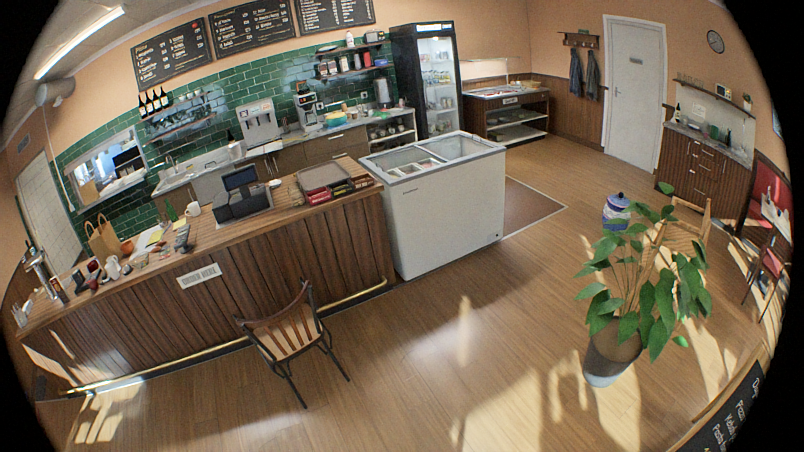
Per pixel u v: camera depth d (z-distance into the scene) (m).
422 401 1.677
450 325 2.128
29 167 2.432
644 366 1.468
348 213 2.003
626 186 3.290
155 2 1.846
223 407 1.717
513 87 4.567
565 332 1.876
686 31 1.987
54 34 0.805
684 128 2.477
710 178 2.241
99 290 1.421
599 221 2.810
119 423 1.471
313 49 3.437
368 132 3.857
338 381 1.864
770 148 1.294
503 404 1.563
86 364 1.514
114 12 1.386
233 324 1.988
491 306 2.206
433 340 2.044
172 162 3.207
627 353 1.303
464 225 2.509
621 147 3.851
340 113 3.472
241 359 2.067
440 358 1.915
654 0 2.177
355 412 1.666
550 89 4.377
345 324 2.271
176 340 1.835
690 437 0.715
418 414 1.609
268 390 1.834
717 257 1.951
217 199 1.914
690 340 1.455
